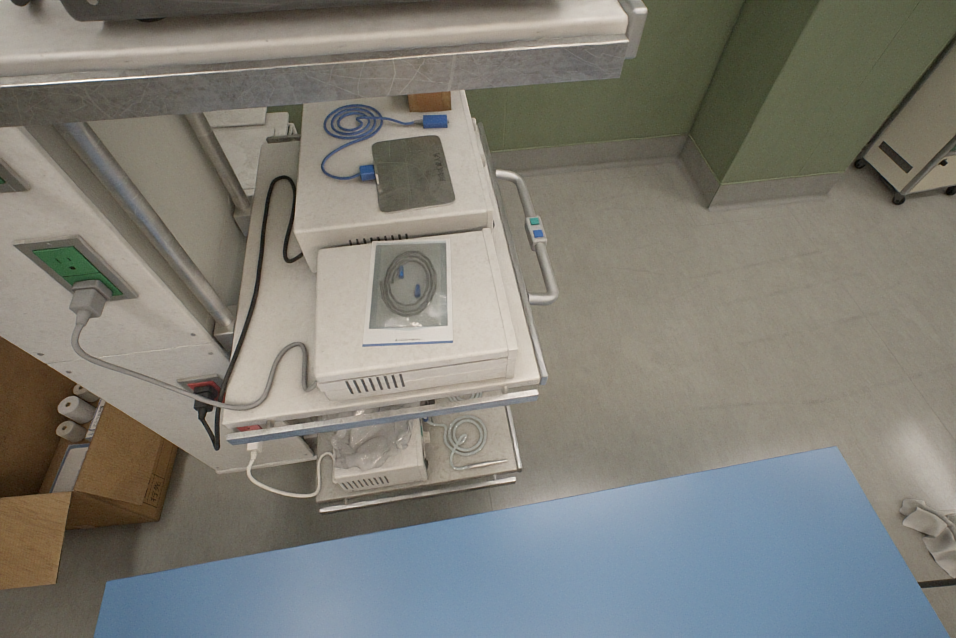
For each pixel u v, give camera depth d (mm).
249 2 290
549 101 2299
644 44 2138
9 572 1234
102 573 1556
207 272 830
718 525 993
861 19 1773
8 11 311
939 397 1938
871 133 2260
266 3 292
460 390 761
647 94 2353
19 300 632
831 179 2480
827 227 2453
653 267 2290
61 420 1802
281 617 894
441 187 835
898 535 1650
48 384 1757
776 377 1978
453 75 307
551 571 943
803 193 2536
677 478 1045
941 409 1909
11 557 1244
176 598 909
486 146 1080
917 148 2364
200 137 828
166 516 1653
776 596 923
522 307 847
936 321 2142
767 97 1992
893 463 1787
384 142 900
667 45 2159
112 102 286
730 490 1032
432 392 756
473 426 1258
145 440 1536
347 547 961
